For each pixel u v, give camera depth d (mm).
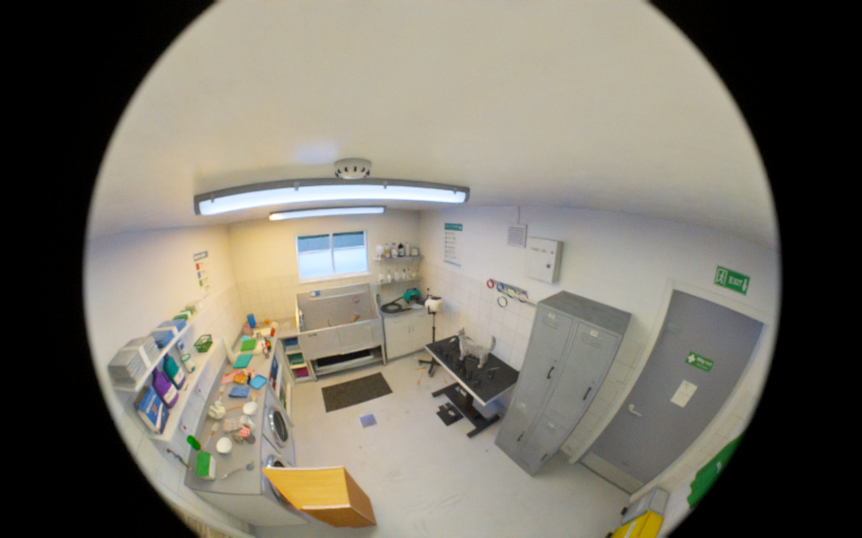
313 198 663
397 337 3193
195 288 1128
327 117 234
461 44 107
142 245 405
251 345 1858
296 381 2451
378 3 54
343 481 762
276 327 2394
